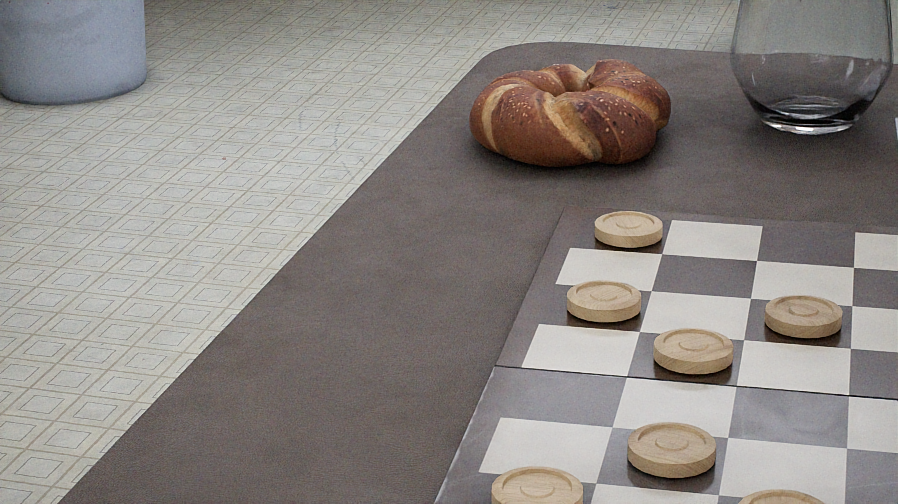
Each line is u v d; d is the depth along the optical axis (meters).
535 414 0.690
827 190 0.911
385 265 0.831
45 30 3.340
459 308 0.786
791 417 0.685
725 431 0.676
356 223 0.879
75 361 2.397
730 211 0.887
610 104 0.936
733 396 0.702
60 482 2.105
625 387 0.710
